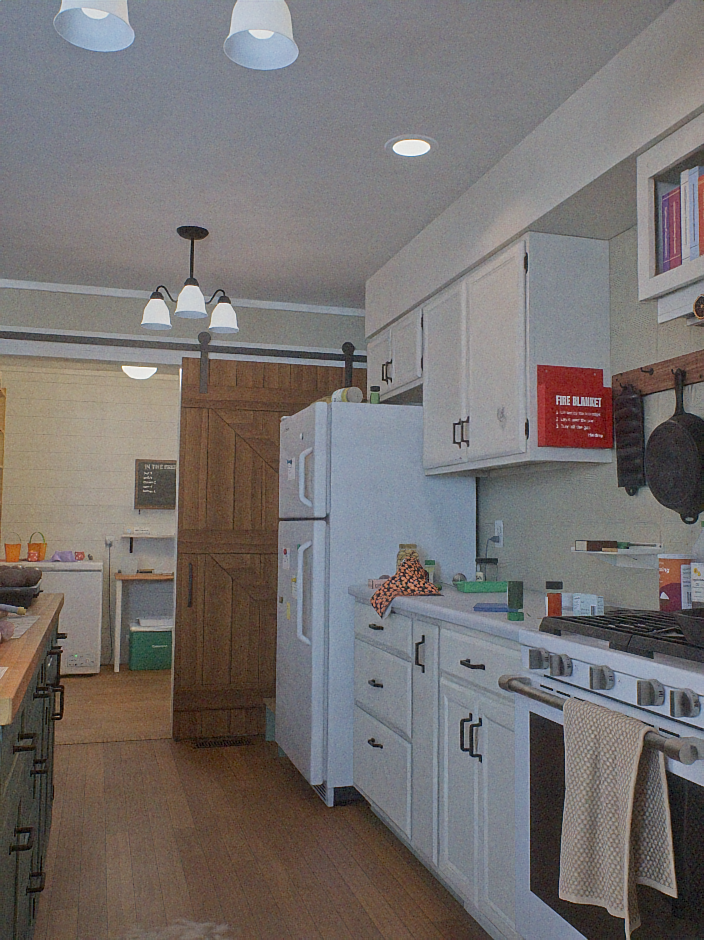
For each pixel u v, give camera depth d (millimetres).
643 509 2716
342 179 3216
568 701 1717
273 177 3204
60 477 7158
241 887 2773
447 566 3745
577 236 2914
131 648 6862
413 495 3722
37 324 4617
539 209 2739
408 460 3726
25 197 3425
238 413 4833
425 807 2726
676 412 2503
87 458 7229
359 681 3444
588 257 2917
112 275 4490
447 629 2621
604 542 2758
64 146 2958
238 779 3949
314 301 4971
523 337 2849
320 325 5064
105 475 7261
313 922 2533
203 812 3492
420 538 3718
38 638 1935
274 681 4804
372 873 2895
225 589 4762
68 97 2617
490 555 3765
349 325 5115
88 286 4687
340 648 3585
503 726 2221
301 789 3808
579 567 3067
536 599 2950
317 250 4049
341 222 3672
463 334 3308
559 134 2631
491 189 3088
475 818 2361
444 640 2603
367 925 2518
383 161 3054
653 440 2556
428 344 3672
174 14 2185
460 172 3142
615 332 2895
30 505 7077
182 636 4679
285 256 4144
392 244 3952
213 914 2579
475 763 2372
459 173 3151
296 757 3773
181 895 2709
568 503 3152
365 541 3647
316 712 3539
